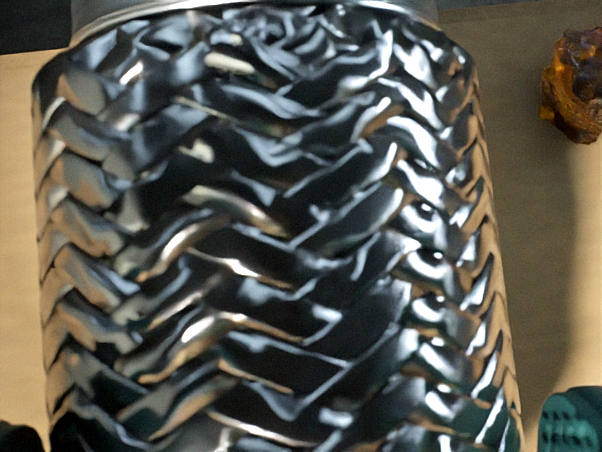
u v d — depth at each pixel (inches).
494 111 10.48
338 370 2.89
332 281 2.93
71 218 3.03
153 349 2.80
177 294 2.81
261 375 2.78
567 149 10.22
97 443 2.87
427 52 3.54
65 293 3.05
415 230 3.23
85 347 2.97
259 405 2.76
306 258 2.91
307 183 2.96
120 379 2.83
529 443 8.14
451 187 3.50
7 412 7.95
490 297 3.72
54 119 3.18
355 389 2.89
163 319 2.80
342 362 2.90
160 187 2.87
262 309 2.82
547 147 10.22
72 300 3.02
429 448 3.05
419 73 3.45
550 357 8.67
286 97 3.00
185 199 2.87
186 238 2.84
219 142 2.89
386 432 2.93
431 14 4.21
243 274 2.85
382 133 3.20
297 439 2.77
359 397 2.90
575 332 8.85
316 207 2.96
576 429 3.54
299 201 2.93
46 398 3.29
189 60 2.94
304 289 2.89
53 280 3.14
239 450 2.73
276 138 2.97
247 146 2.91
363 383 2.92
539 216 9.65
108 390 2.85
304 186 2.95
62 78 3.14
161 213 2.88
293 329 2.84
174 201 2.86
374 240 3.07
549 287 9.14
